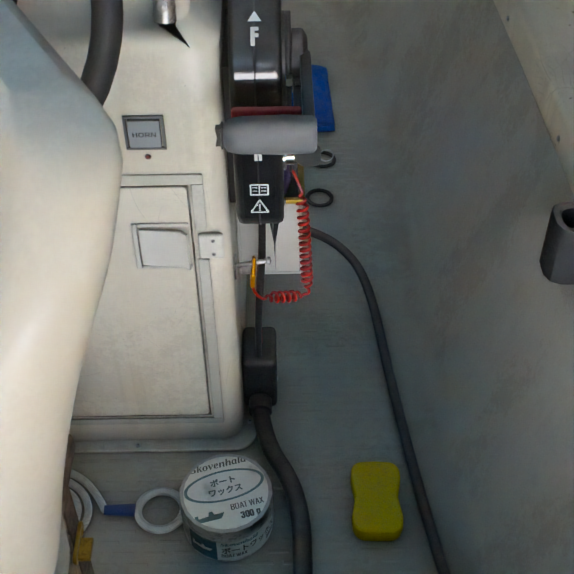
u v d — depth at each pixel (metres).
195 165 1.011
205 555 1.215
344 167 1.797
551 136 1.255
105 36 0.798
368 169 1.792
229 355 1.232
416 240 1.614
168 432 1.335
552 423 1.111
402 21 1.886
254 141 0.876
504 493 1.164
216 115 0.980
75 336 0.507
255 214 1.067
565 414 1.091
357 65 2.008
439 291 1.482
